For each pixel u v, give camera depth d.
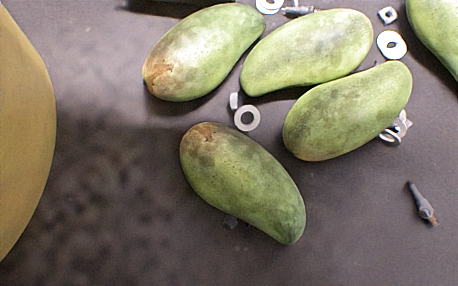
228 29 0.466
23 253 0.455
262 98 0.496
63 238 0.458
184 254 0.453
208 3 0.516
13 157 0.388
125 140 0.485
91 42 0.516
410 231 0.458
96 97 0.498
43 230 0.461
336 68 0.456
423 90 0.497
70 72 0.506
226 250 0.454
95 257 0.453
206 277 0.447
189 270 0.449
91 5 0.528
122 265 0.451
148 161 0.479
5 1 0.531
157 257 0.453
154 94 0.460
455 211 0.463
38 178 0.449
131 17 0.524
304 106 0.444
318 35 0.451
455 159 0.477
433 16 0.466
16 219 0.430
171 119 0.491
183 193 0.469
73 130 0.488
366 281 0.445
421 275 0.446
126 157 0.480
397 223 0.460
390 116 0.438
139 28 0.520
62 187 0.472
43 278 0.448
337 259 0.451
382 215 0.462
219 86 0.500
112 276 0.448
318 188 0.470
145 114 0.493
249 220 0.427
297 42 0.454
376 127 0.435
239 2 0.528
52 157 0.477
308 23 0.458
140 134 0.487
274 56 0.459
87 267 0.451
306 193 0.469
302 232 0.428
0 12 0.386
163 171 0.476
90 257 0.453
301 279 0.446
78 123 0.490
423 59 0.507
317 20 0.457
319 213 0.463
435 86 0.499
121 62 0.509
